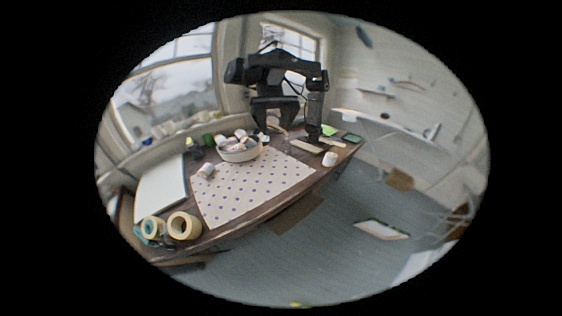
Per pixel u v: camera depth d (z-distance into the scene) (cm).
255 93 65.6
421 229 43.2
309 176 40.0
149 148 32.1
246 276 26.4
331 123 165.5
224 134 74.6
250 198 30.9
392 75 52.8
